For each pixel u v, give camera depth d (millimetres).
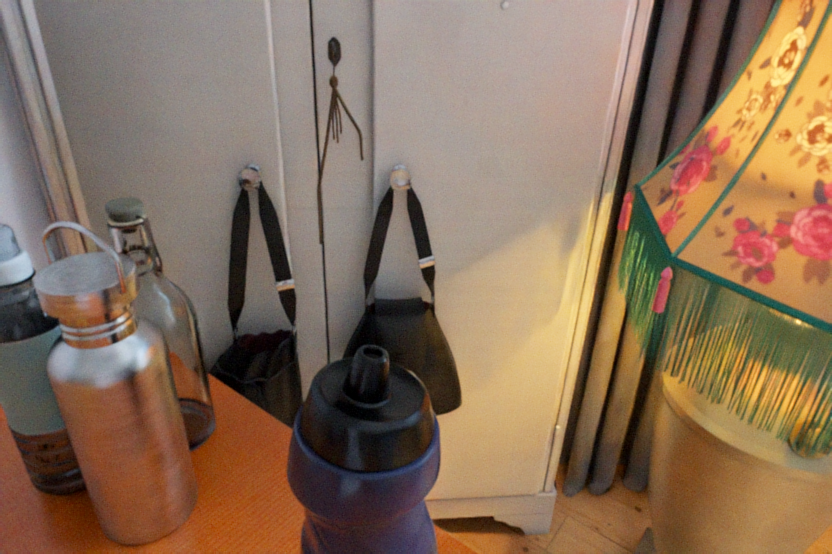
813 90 611
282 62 799
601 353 1298
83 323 352
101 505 413
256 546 436
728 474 835
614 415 1353
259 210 858
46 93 582
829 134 606
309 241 932
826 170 610
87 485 412
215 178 853
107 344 364
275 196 875
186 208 871
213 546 434
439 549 439
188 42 762
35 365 405
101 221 869
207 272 926
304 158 866
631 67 844
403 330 905
